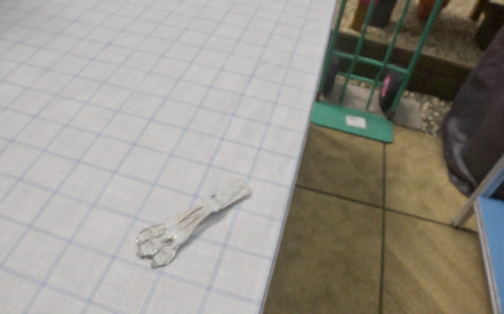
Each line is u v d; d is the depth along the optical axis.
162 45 0.806
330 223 1.592
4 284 0.426
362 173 1.807
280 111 0.693
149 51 0.786
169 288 0.449
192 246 0.491
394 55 2.214
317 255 1.483
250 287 0.461
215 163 0.592
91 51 0.768
